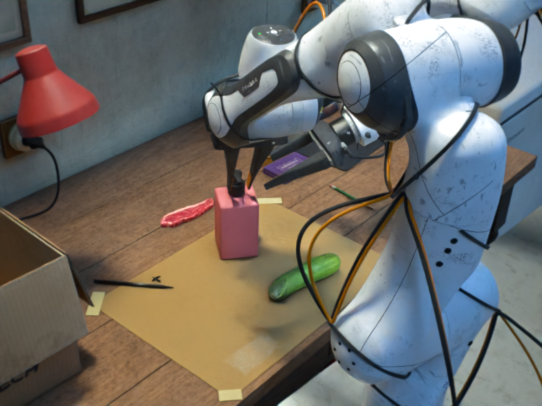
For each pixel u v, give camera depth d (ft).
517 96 7.206
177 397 4.211
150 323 4.684
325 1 7.403
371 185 6.109
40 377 4.114
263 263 5.218
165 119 6.652
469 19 2.993
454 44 2.808
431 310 3.071
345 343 3.141
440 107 2.805
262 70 3.572
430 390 3.462
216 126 3.954
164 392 4.237
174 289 4.956
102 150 6.227
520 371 4.681
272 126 3.973
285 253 5.320
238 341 4.585
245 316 4.770
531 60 7.923
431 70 2.760
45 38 5.413
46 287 3.836
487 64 2.859
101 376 4.315
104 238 5.387
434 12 4.777
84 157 6.107
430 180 2.821
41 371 4.102
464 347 3.415
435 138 2.781
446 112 2.809
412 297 3.059
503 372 4.668
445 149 2.738
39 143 5.377
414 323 3.083
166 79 6.479
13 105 5.419
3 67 5.244
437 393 3.466
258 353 4.508
